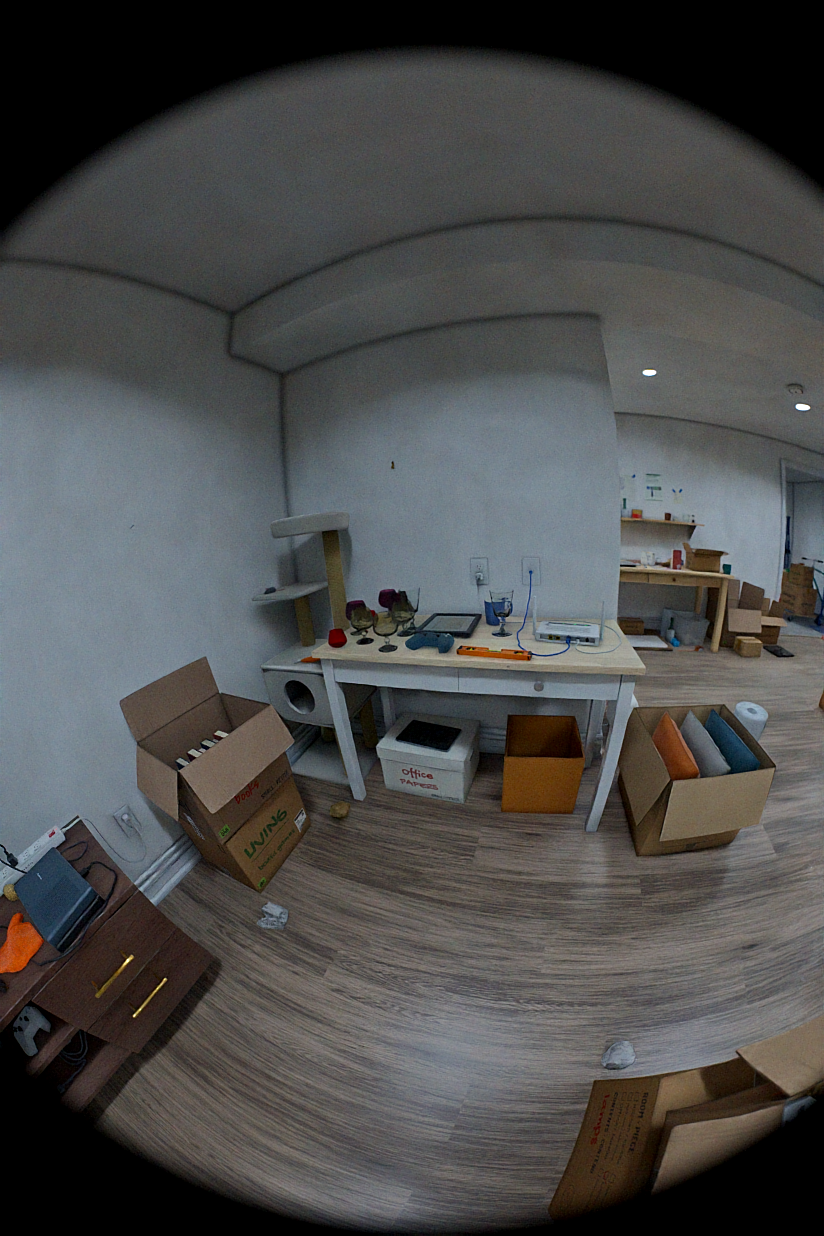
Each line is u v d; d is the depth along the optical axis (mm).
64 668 609
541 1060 364
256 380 1202
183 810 831
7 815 325
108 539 733
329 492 1516
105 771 715
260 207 341
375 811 1363
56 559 560
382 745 1419
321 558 1648
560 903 863
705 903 680
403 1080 337
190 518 1053
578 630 1098
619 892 846
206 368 917
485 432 1235
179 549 1026
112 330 453
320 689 1354
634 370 1691
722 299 494
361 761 1661
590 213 423
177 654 1051
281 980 605
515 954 712
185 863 943
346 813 1315
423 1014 543
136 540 840
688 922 643
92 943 250
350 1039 451
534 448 1205
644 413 2556
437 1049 433
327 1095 263
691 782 813
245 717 1148
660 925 675
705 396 1774
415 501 1421
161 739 898
